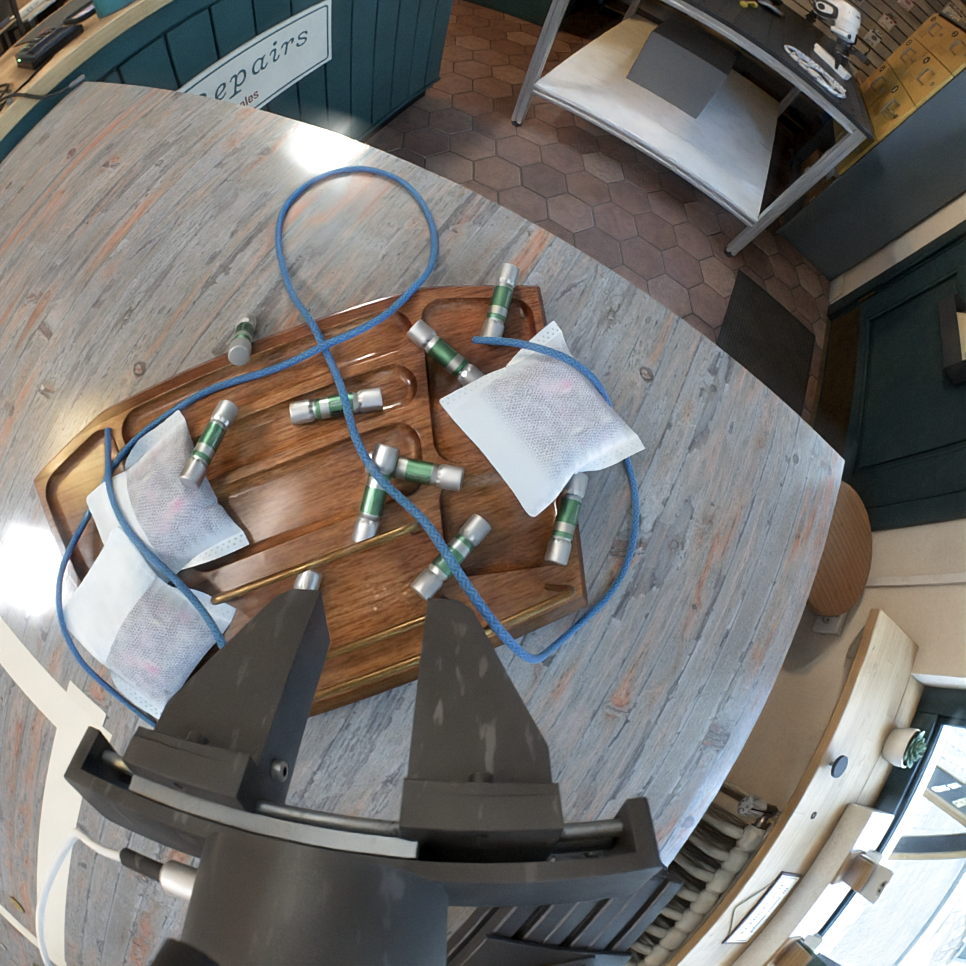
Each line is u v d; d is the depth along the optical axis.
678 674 0.303
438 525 0.273
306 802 0.248
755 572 0.325
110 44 0.296
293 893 0.057
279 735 0.112
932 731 0.567
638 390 0.329
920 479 0.859
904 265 1.111
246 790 0.087
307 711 0.138
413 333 0.275
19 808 0.185
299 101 0.851
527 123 1.456
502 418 0.262
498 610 0.271
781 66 0.720
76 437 0.239
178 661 0.217
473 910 0.250
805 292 1.573
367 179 0.321
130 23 0.286
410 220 0.321
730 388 0.346
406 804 0.087
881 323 1.226
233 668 0.123
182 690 0.112
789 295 1.545
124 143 0.290
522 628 0.275
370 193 0.319
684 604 0.311
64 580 0.239
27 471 0.242
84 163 0.280
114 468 0.240
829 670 0.889
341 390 0.264
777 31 0.761
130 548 0.222
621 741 0.289
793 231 1.540
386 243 0.314
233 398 0.269
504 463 0.258
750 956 0.469
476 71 1.478
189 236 0.290
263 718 0.109
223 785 0.083
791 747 0.856
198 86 0.544
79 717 0.224
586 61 1.299
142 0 0.264
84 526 0.231
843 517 0.883
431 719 0.116
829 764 0.578
